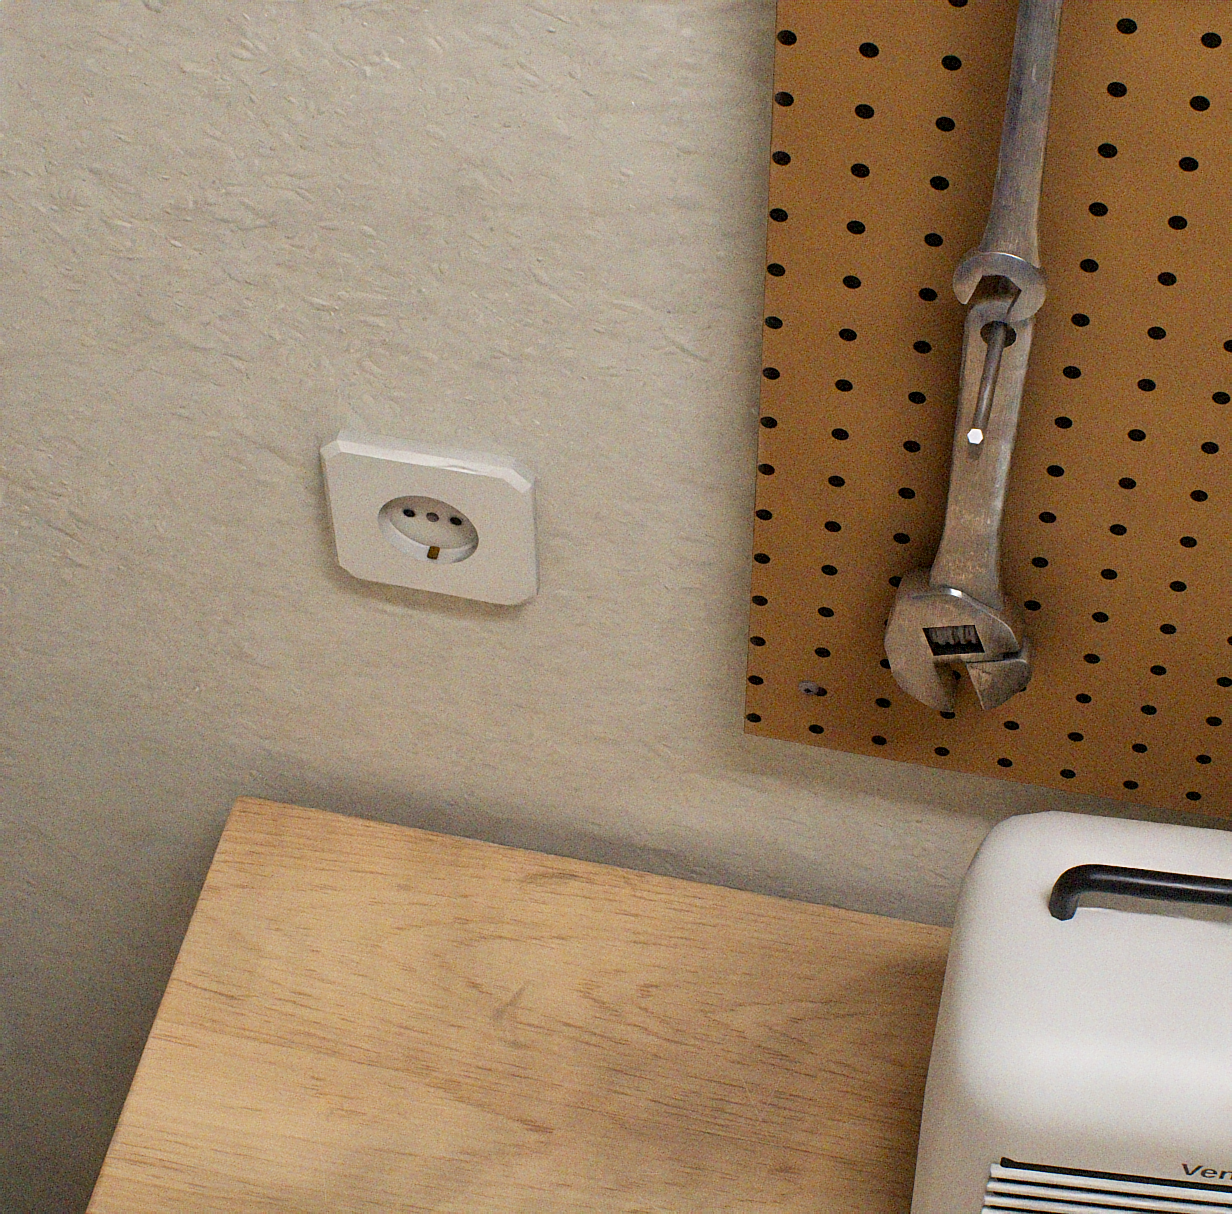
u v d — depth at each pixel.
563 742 1.226
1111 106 0.852
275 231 1.014
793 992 1.216
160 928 1.441
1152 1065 0.944
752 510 1.076
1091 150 0.868
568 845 1.289
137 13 0.944
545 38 0.913
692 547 1.102
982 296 0.913
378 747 1.262
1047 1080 0.946
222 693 1.257
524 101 0.938
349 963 1.226
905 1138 1.172
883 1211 1.151
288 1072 1.193
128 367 1.093
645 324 1.009
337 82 0.949
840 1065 1.193
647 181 0.954
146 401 1.107
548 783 1.253
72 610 1.233
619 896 1.247
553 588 1.142
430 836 1.267
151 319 1.068
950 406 0.974
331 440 1.093
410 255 1.009
